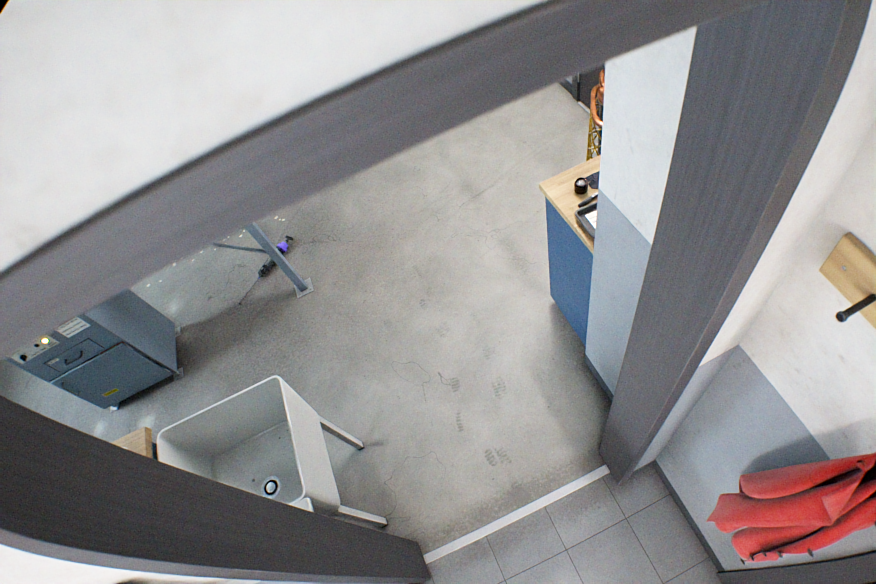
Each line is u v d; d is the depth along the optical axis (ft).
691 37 2.398
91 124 0.652
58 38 0.543
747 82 1.516
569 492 6.747
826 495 1.980
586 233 5.562
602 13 0.821
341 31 0.711
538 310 8.499
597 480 6.756
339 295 9.717
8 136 0.600
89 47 0.573
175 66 0.647
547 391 7.652
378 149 0.865
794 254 2.367
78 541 1.652
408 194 10.907
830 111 1.377
